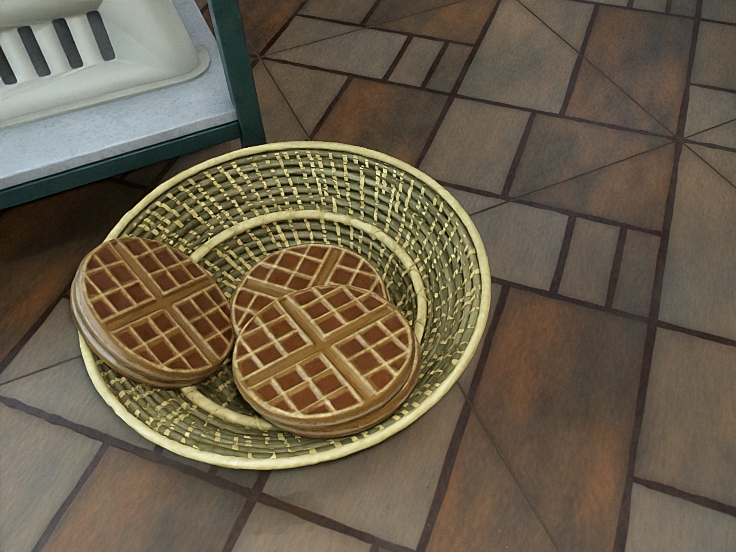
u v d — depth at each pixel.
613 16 1.241
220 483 0.703
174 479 0.708
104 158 0.817
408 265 0.795
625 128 1.039
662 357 0.780
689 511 0.668
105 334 0.620
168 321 0.685
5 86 0.818
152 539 0.669
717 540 0.649
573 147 1.016
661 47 1.173
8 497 0.702
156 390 0.680
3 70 0.916
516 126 1.052
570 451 0.712
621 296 0.837
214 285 0.765
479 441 0.722
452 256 0.759
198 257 0.817
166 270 0.727
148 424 0.625
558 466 0.702
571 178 0.974
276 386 0.607
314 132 1.060
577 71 1.137
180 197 0.822
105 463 0.722
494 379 0.770
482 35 1.216
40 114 0.845
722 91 1.089
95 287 0.645
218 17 0.741
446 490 0.690
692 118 1.049
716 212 0.921
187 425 0.642
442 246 0.780
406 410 0.624
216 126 0.852
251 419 0.673
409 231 0.816
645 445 0.713
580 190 0.957
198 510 0.686
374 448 0.722
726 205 0.929
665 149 1.006
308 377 0.611
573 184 0.966
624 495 0.680
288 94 1.125
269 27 1.258
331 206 0.863
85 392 0.778
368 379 0.604
